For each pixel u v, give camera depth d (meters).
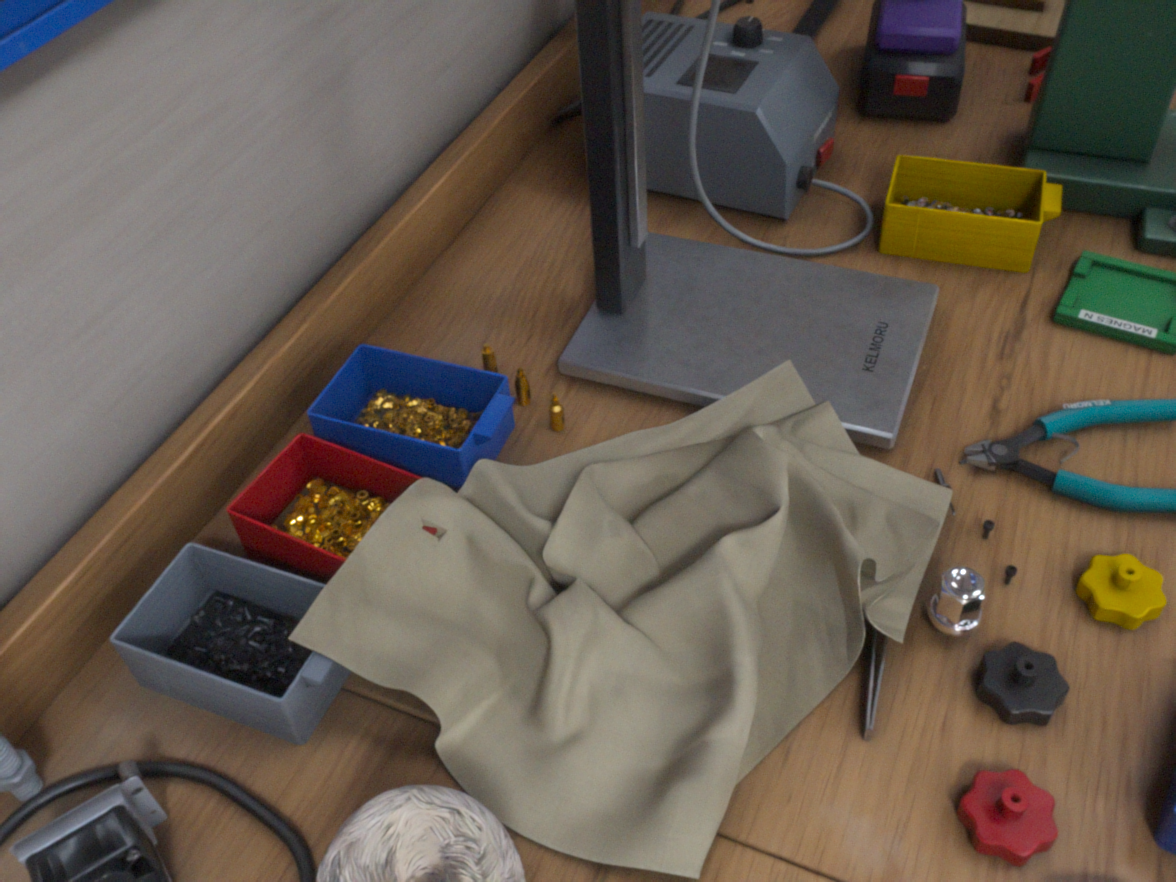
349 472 0.597
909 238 0.721
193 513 0.590
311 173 0.647
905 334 0.653
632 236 0.651
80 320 0.516
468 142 0.772
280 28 0.591
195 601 0.560
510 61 0.835
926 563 0.537
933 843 0.455
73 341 0.515
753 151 0.734
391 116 0.708
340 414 0.638
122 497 0.553
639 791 0.474
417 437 0.612
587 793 0.474
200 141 0.558
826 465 0.585
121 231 0.525
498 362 0.682
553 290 0.729
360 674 0.489
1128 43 0.690
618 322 0.677
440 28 0.734
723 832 0.465
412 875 0.420
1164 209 0.727
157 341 0.566
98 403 0.540
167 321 0.569
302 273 0.664
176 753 0.507
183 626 0.554
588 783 0.476
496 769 0.489
